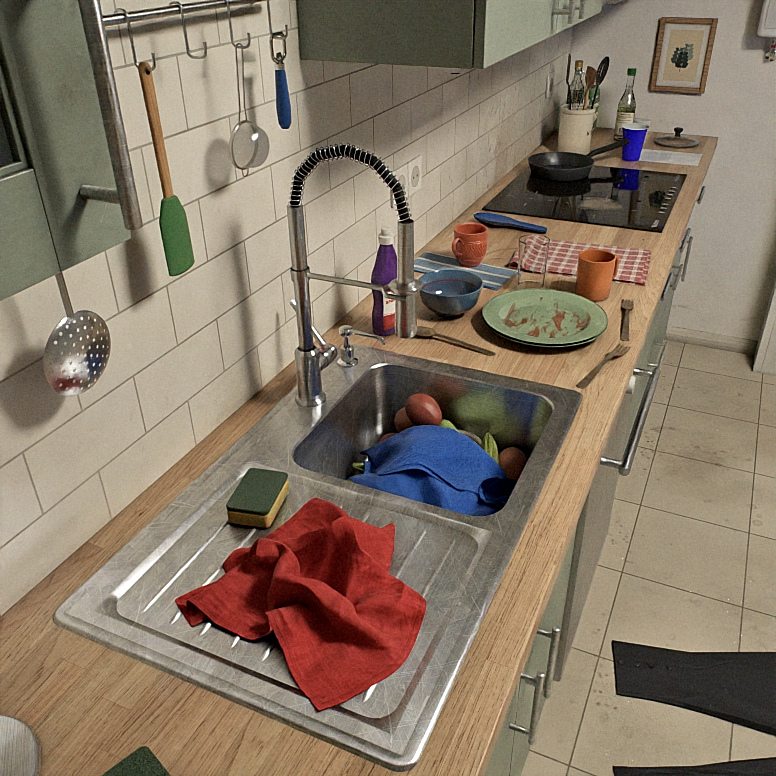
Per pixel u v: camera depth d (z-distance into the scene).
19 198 0.466
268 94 1.239
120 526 1.093
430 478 1.297
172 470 1.203
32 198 0.474
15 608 0.964
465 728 0.809
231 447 1.247
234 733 0.809
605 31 2.962
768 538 2.342
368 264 1.725
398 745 0.791
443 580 0.997
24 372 0.907
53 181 0.486
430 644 0.908
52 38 0.463
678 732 1.790
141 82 0.906
